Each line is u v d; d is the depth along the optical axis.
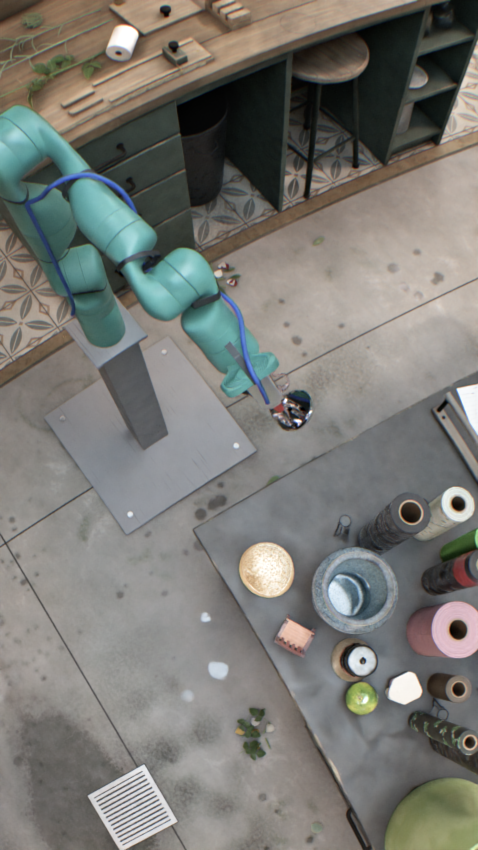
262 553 1.304
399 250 1.946
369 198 1.935
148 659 2.288
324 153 1.775
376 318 2.002
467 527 1.252
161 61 1.191
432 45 1.277
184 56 1.154
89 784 2.372
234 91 1.577
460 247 1.897
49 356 2.230
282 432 2.118
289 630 1.323
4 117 0.679
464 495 1.033
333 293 2.018
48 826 2.416
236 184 2.021
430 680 1.287
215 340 0.838
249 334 0.863
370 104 1.668
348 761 1.353
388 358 2.014
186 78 1.201
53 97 1.266
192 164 1.779
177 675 2.275
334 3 1.089
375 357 2.023
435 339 1.971
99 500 2.258
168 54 1.161
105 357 1.417
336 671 1.335
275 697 2.223
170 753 2.308
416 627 1.221
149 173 1.526
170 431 2.175
